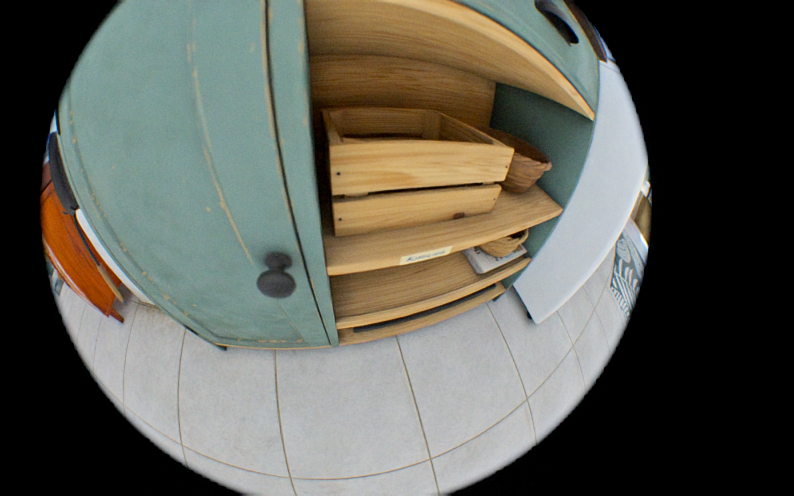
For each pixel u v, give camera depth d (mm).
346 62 342
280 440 198
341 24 120
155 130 88
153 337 334
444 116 318
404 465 129
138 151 91
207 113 90
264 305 235
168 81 73
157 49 55
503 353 333
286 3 61
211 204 134
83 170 65
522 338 346
